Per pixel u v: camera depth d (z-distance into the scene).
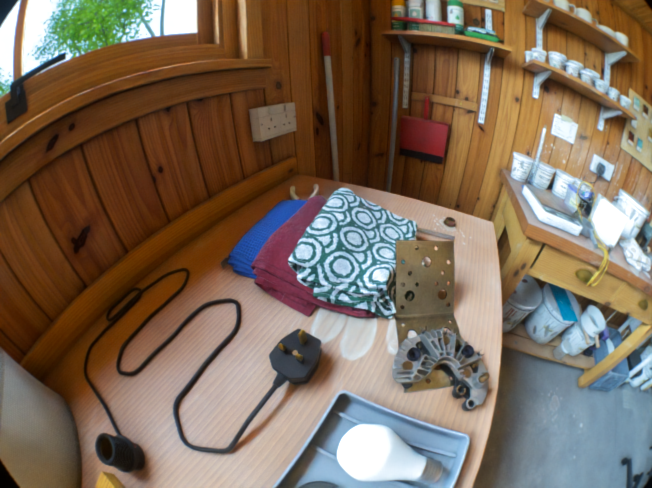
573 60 0.343
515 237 0.678
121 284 0.294
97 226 0.243
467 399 0.177
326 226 0.319
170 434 0.146
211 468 0.127
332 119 0.739
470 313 0.277
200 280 0.342
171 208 0.381
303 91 0.609
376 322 0.281
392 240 0.351
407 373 0.208
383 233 0.357
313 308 0.296
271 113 0.490
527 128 0.702
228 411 0.184
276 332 0.271
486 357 0.220
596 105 0.378
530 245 0.533
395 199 0.551
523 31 0.427
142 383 0.187
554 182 0.678
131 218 0.305
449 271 0.287
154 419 0.154
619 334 0.544
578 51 0.291
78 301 0.208
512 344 0.864
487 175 0.955
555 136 0.627
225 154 0.461
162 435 0.142
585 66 0.311
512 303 0.811
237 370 0.226
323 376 0.225
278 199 0.565
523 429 0.570
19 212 0.091
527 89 0.596
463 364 0.199
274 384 0.199
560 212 0.473
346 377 0.223
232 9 0.295
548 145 0.673
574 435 0.377
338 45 0.655
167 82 0.262
